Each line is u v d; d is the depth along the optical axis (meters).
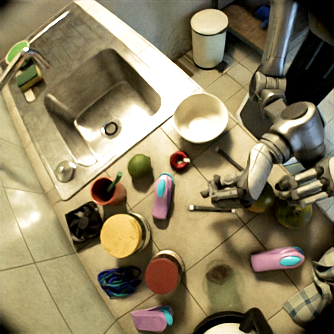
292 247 0.409
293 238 0.432
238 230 0.464
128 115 0.815
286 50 0.511
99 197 0.515
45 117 0.676
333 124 1.280
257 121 1.151
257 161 0.342
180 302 0.450
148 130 0.575
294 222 0.392
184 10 1.298
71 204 0.573
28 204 0.495
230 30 1.422
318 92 0.864
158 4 1.147
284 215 0.405
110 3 0.975
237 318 0.399
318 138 0.332
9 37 0.801
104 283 0.474
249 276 0.433
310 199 0.331
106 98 0.861
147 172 0.510
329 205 1.167
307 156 0.364
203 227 0.483
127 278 0.470
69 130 0.758
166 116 0.574
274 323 0.393
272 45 0.515
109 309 0.478
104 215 0.544
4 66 0.823
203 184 0.508
